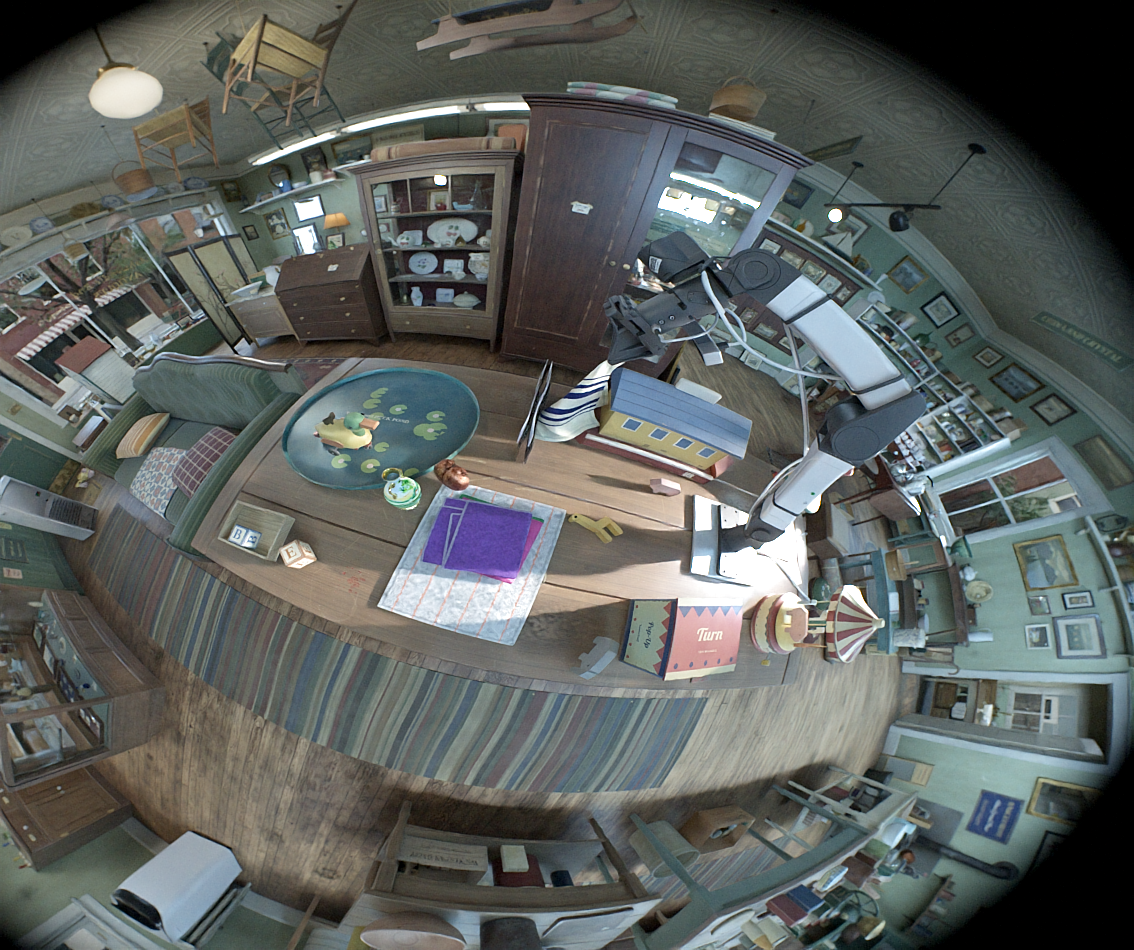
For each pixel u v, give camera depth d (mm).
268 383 685
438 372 606
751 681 310
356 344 1947
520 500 473
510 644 370
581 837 429
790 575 413
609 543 449
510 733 818
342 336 1810
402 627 381
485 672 962
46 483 972
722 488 510
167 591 982
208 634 916
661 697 871
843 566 1065
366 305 1441
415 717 846
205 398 749
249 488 476
